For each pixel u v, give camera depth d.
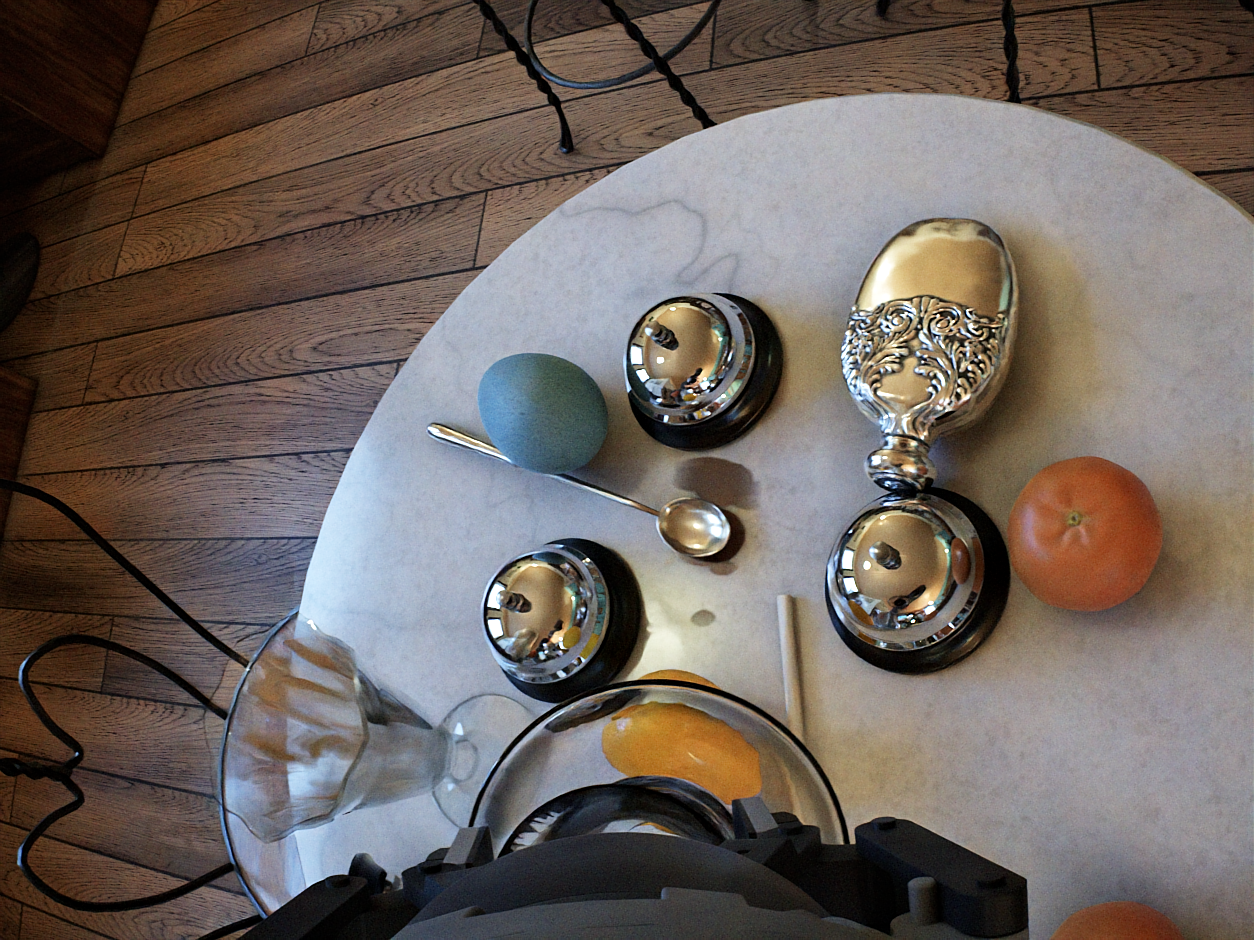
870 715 0.515
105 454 2.069
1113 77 1.347
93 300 2.249
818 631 0.539
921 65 1.485
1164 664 0.459
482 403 0.606
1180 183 0.515
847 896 0.226
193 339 2.034
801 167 0.619
